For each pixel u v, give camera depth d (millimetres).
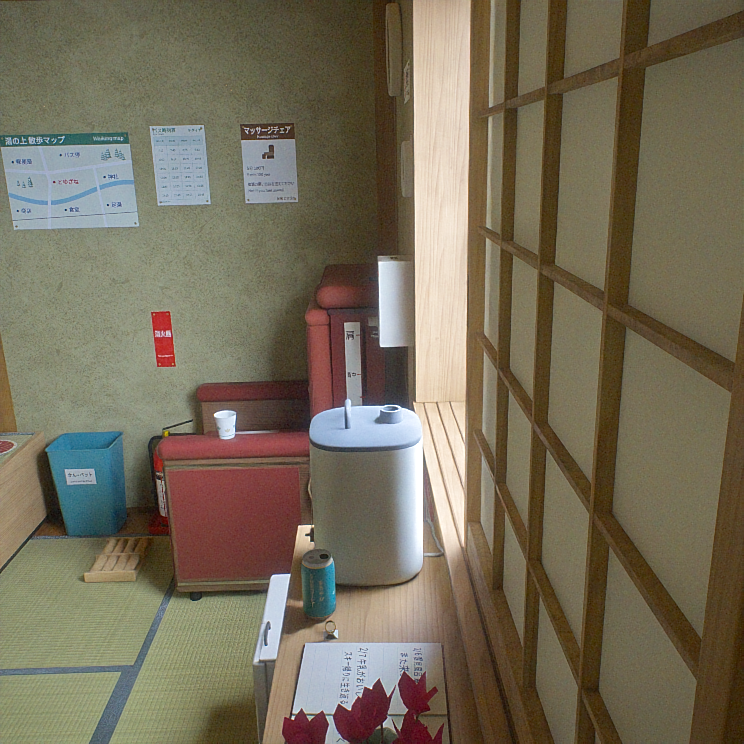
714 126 377
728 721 335
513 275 890
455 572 1175
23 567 2868
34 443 3079
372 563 1243
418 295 1902
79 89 2788
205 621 2504
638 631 505
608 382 522
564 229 661
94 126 2826
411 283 2009
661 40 440
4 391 3114
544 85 717
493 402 1054
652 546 476
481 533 1170
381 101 2814
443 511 1377
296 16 2730
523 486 866
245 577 2581
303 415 3061
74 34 2733
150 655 2338
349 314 2392
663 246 445
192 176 2884
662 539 459
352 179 2900
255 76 2786
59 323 3042
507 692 890
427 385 1972
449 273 1887
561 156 664
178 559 2555
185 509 2501
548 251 690
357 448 1183
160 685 2203
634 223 491
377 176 2893
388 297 2019
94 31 2732
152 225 2936
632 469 508
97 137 2836
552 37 637
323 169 2887
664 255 444
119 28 2730
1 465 2818
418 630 1146
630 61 452
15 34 2730
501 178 948
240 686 2190
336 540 1235
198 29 2736
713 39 348
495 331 1022
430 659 1067
